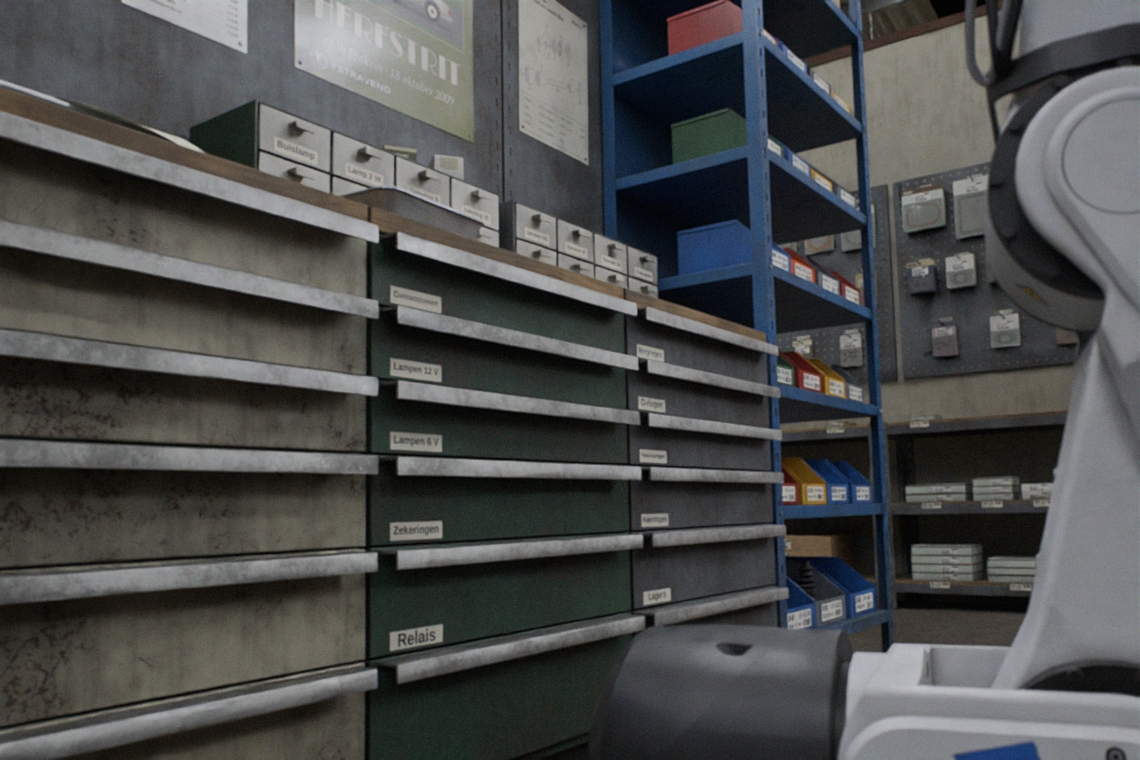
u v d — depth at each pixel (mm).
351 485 1120
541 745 1368
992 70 583
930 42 4355
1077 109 531
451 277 1289
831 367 2768
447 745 1215
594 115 2431
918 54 4383
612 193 2409
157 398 930
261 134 1369
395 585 1164
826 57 4637
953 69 4285
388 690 1142
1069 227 533
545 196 2232
